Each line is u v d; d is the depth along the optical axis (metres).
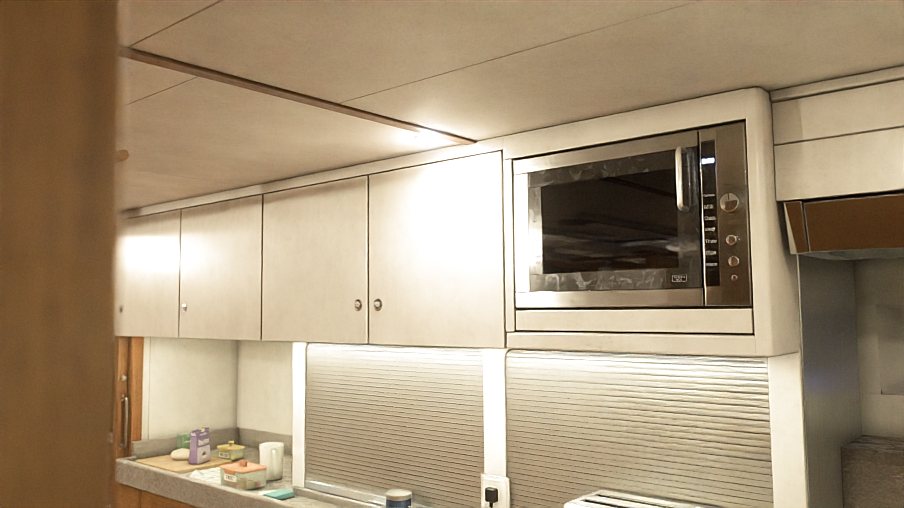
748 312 1.529
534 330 1.874
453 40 1.272
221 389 3.767
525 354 2.129
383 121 1.784
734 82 1.523
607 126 1.765
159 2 1.105
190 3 1.109
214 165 2.335
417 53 1.334
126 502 3.243
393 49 1.313
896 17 1.188
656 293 1.663
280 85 1.516
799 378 1.637
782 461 1.651
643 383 1.887
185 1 1.102
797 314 1.646
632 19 1.190
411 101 1.640
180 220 3.027
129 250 3.295
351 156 2.218
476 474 2.219
